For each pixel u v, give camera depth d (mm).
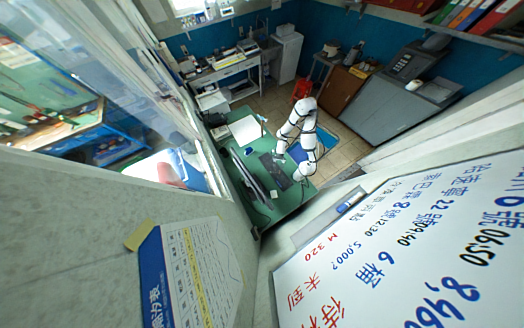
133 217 150
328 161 1876
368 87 1591
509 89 675
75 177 119
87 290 91
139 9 1372
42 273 78
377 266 201
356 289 188
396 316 136
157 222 178
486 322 101
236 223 556
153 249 151
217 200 479
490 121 753
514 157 228
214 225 337
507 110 690
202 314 165
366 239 271
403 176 437
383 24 1452
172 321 129
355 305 170
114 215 133
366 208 393
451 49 1141
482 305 109
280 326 208
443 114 1091
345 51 1919
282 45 2023
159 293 132
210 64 1893
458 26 970
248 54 1921
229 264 303
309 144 695
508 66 984
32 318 69
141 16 1351
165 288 140
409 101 1317
